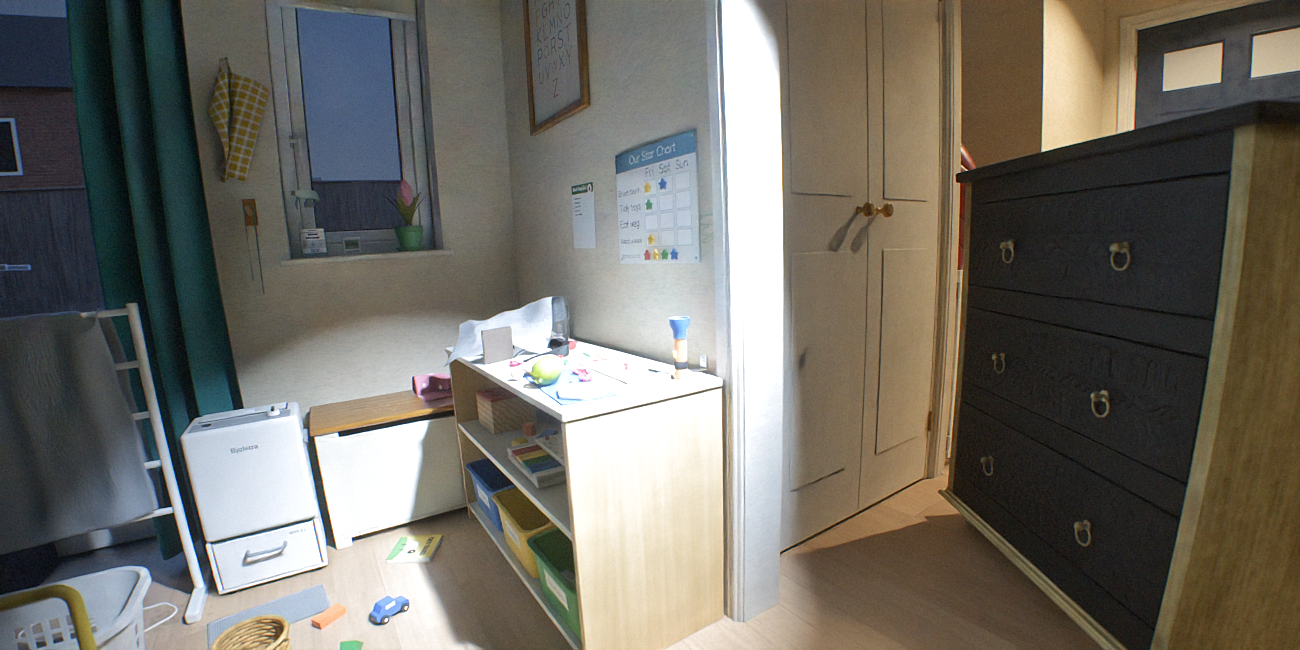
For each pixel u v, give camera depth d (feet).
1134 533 3.055
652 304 4.653
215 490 4.469
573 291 5.949
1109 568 3.258
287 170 6.089
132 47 4.447
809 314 4.831
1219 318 2.470
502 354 4.841
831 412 5.215
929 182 5.709
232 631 3.816
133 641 3.336
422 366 6.850
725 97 3.450
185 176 4.865
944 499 5.971
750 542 4.078
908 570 4.701
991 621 3.932
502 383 4.120
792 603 4.380
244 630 3.889
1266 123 2.183
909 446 6.193
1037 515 4.030
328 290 6.112
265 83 5.432
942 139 5.762
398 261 6.510
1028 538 4.141
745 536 4.035
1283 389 2.446
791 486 5.030
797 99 4.400
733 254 3.645
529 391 3.734
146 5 4.266
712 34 3.451
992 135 7.891
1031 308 4.060
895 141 5.247
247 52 5.287
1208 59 7.383
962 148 6.404
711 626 4.164
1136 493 3.043
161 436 4.299
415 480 5.848
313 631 4.174
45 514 3.820
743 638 4.004
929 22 5.378
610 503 3.480
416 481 5.855
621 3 4.375
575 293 5.913
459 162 6.744
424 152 6.943
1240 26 6.945
